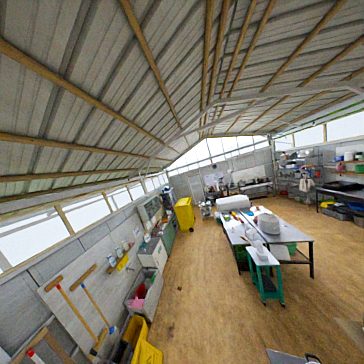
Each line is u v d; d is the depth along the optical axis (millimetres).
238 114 2043
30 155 919
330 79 1569
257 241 1292
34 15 427
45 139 889
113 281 1564
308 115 2730
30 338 816
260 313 1299
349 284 1291
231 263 2049
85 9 496
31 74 551
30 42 473
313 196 2994
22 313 831
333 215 2293
